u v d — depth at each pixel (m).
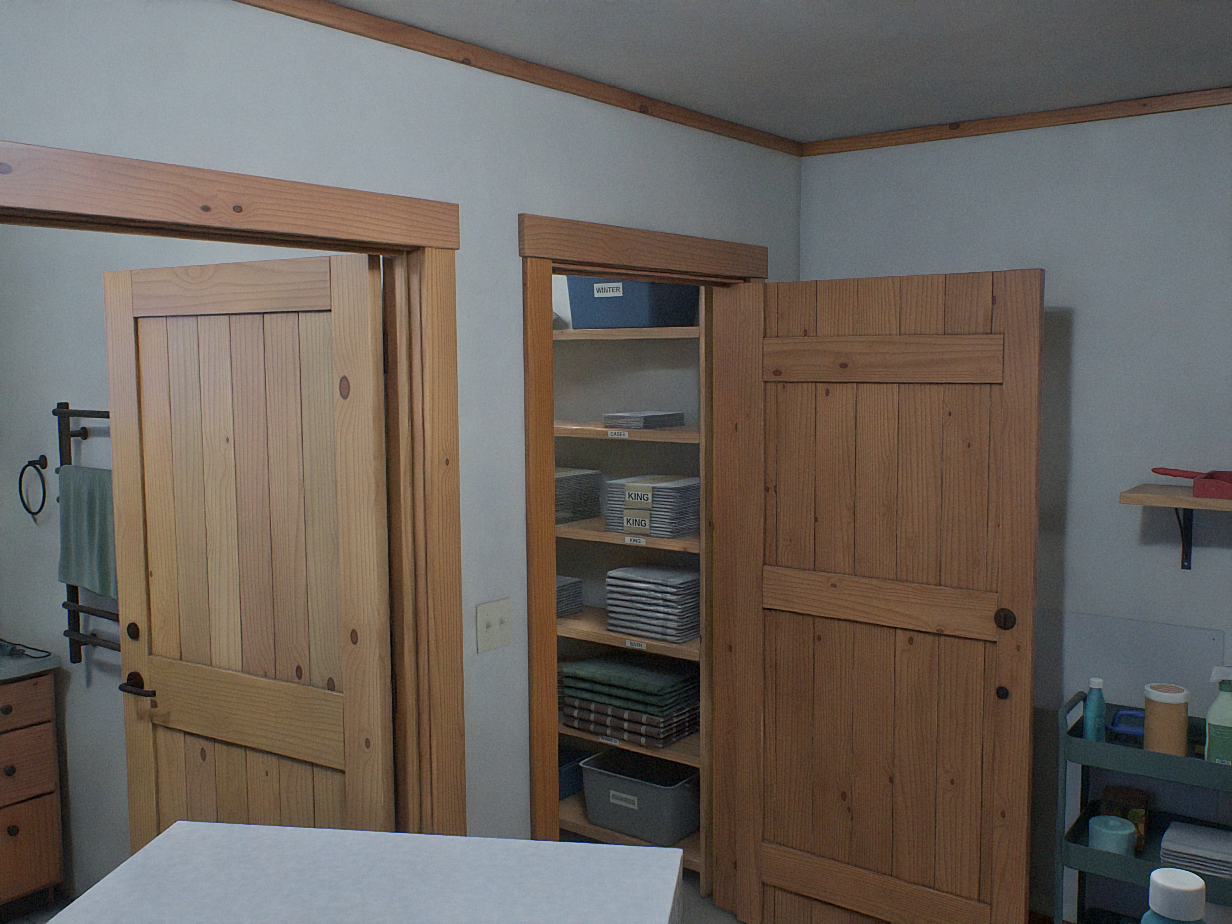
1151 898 1.227
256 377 2.707
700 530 3.726
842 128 3.521
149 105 1.952
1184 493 2.987
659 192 3.150
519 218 2.695
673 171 3.199
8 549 3.959
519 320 2.722
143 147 1.948
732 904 3.722
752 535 3.518
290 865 1.994
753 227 3.557
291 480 2.673
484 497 2.655
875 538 3.288
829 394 3.341
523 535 2.770
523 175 2.708
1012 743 3.074
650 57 2.660
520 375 2.734
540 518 2.787
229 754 2.867
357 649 2.591
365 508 2.543
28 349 3.765
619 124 2.993
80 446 3.609
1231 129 3.015
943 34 2.486
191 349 2.819
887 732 3.311
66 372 3.627
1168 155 3.111
